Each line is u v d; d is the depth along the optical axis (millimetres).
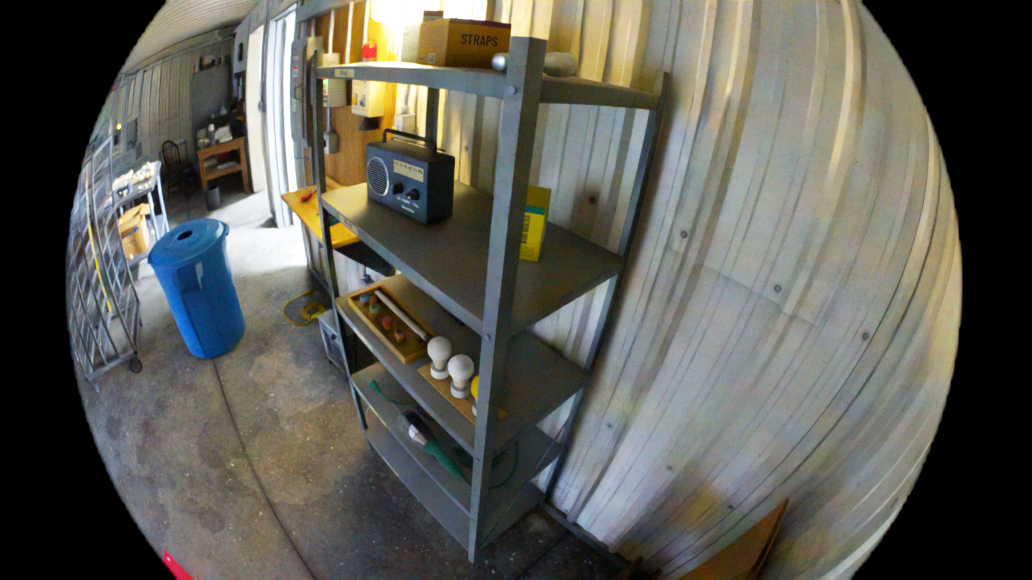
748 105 562
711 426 816
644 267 847
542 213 730
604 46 712
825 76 424
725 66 561
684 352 835
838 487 466
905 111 302
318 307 2442
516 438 860
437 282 685
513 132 434
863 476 376
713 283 737
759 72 519
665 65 641
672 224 762
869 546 180
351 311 1146
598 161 838
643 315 887
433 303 1232
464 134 1115
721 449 825
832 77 414
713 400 811
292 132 1909
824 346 583
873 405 479
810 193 533
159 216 2864
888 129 358
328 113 1627
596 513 1270
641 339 913
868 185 436
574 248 856
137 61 2035
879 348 470
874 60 314
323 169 970
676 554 1039
